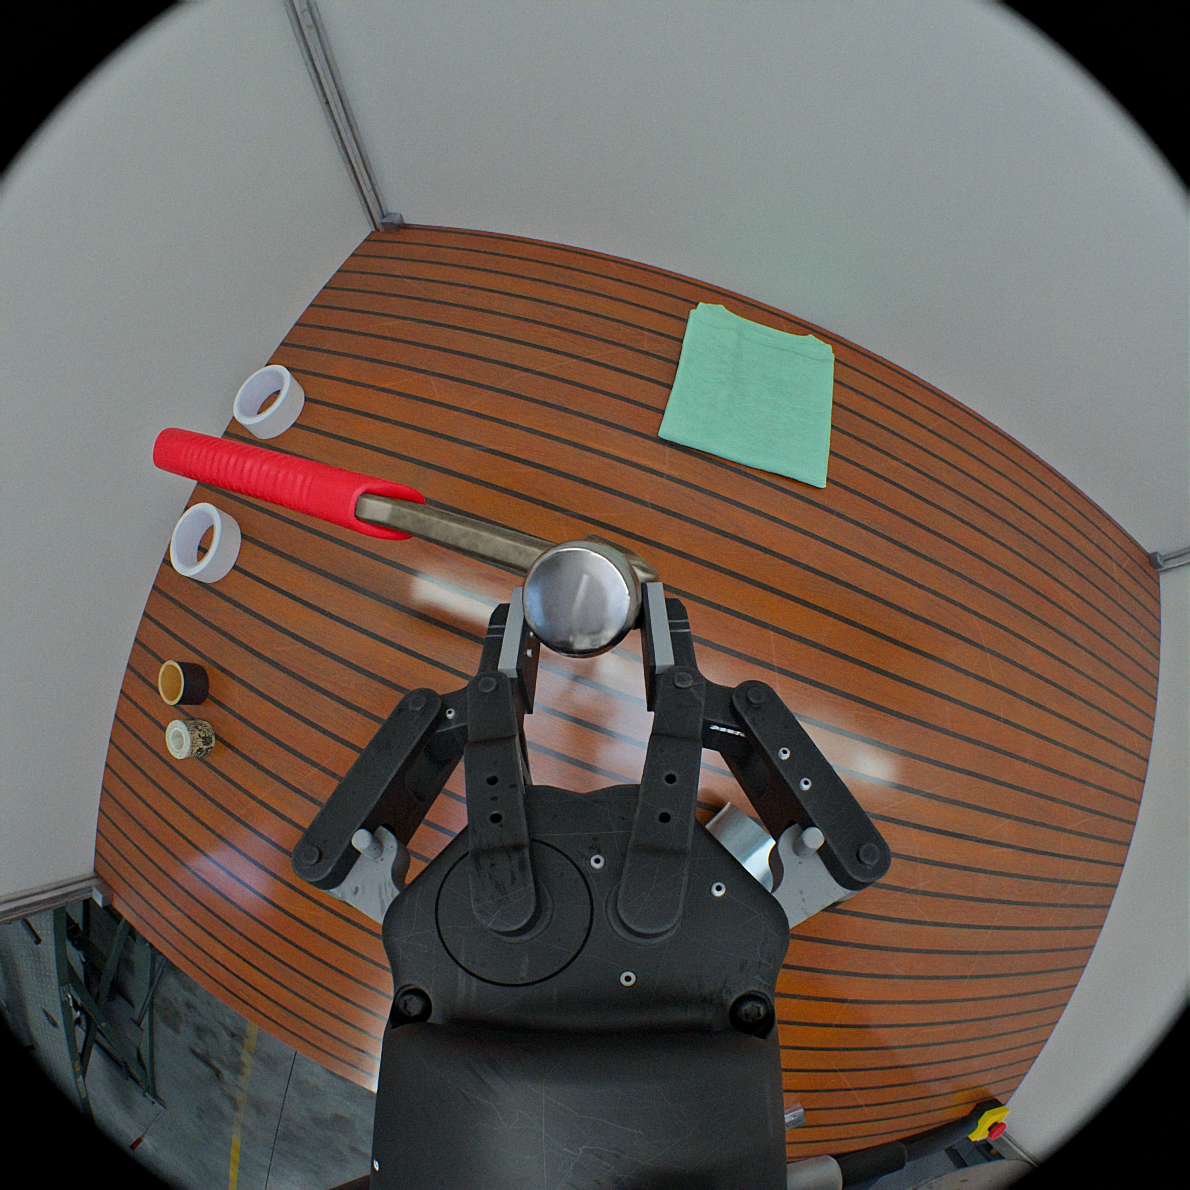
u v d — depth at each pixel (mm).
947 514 555
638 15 246
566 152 462
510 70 344
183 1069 903
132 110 156
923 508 555
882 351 595
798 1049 407
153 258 313
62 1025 433
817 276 527
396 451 557
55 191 142
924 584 533
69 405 296
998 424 586
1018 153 212
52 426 282
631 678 507
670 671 122
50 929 525
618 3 235
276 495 204
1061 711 498
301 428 566
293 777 476
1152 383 312
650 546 536
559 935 76
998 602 531
